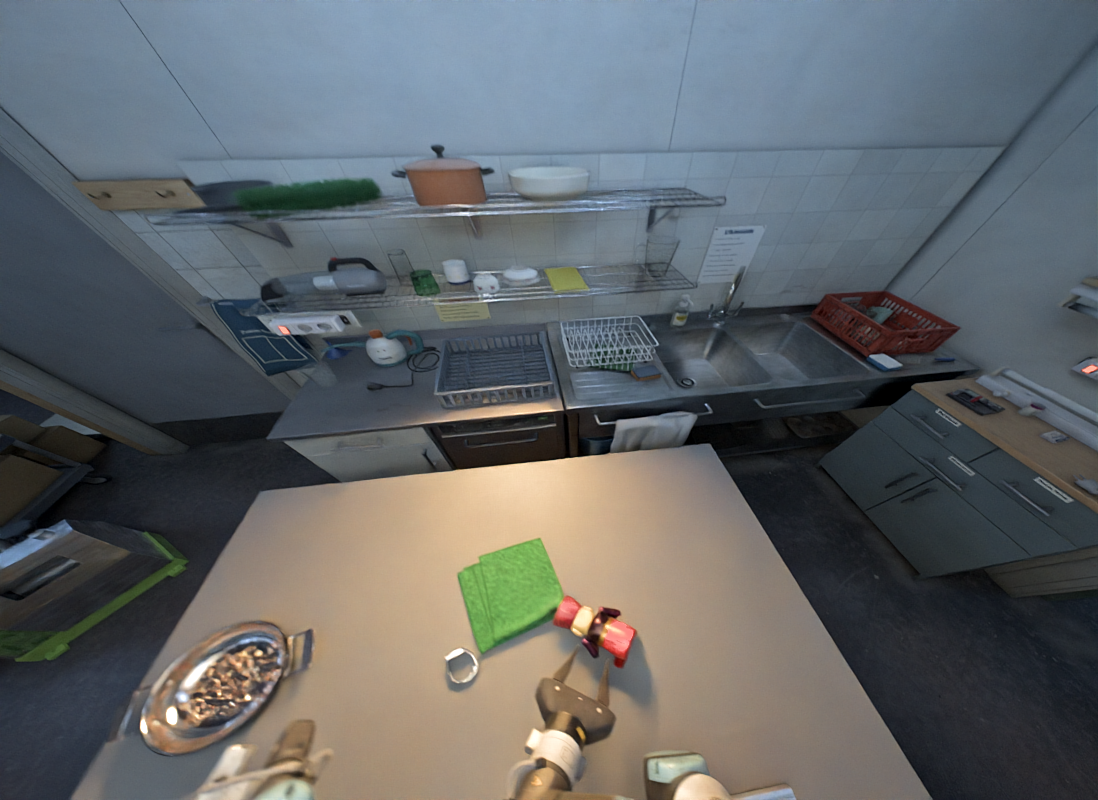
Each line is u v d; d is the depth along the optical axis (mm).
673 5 861
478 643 748
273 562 888
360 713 667
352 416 1199
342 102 920
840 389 1399
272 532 951
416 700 681
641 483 1072
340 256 1233
